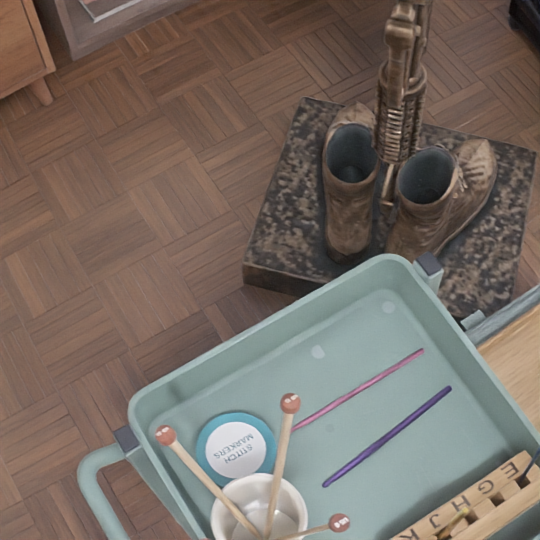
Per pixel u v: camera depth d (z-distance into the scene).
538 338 1.177
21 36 1.601
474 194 1.541
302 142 1.687
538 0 1.721
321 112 1.720
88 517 1.448
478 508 0.712
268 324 0.780
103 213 1.723
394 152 1.281
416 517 0.759
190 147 1.787
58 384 1.562
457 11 1.942
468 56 1.879
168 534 1.432
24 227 1.715
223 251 1.675
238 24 1.938
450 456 0.784
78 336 1.604
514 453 0.780
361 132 1.370
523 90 1.833
